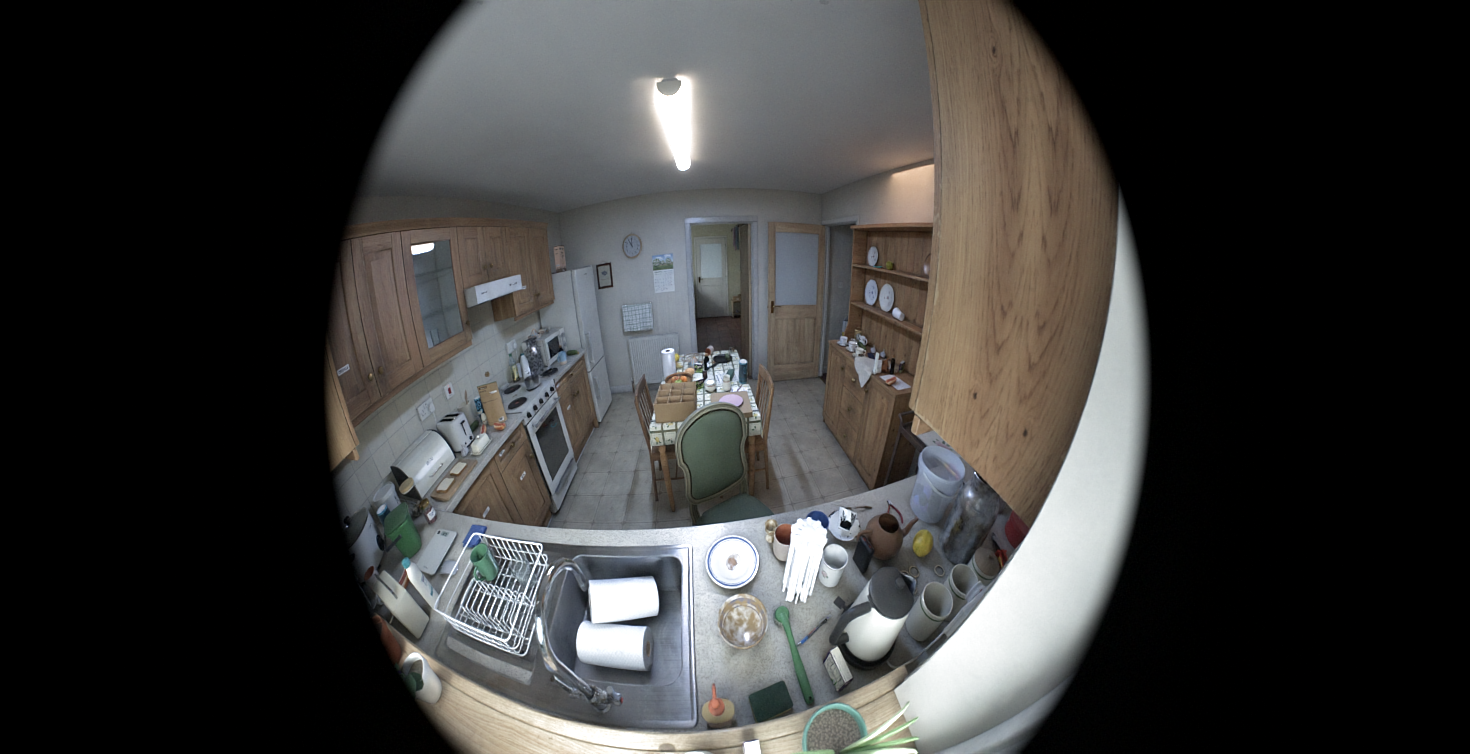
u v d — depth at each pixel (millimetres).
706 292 7827
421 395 975
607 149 1508
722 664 524
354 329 360
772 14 531
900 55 584
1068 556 95
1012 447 232
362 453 458
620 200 3063
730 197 3286
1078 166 86
